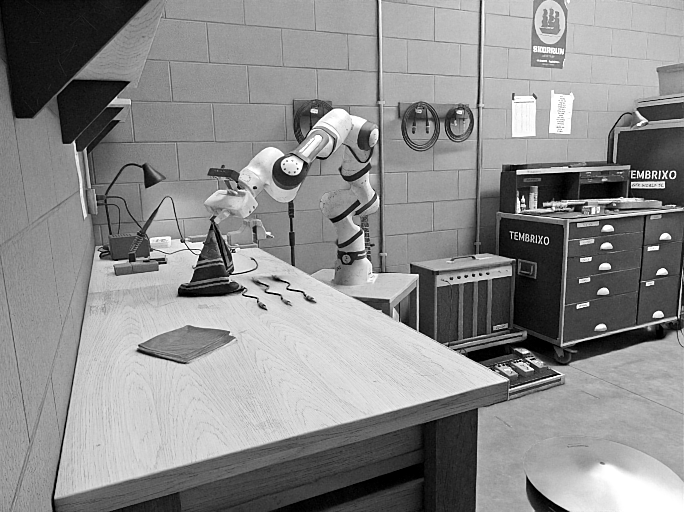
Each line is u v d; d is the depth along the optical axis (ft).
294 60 9.316
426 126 10.413
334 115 5.614
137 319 4.246
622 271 10.588
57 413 2.352
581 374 9.904
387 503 2.912
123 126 8.302
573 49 12.092
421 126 10.669
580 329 10.324
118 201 8.448
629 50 12.879
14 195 1.908
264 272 5.956
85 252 5.722
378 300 6.142
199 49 8.604
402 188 10.713
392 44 10.091
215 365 3.218
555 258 9.998
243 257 6.967
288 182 4.960
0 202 1.655
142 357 3.390
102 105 4.313
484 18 10.902
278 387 2.874
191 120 8.729
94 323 4.170
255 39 8.965
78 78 4.160
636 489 3.773
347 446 2.733
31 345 1.908
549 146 12.258
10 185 1.853
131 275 6.003
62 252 3.341
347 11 9.593
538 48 11.639
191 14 8.465
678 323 12.148
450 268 9.770
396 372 3.031
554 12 11.670
